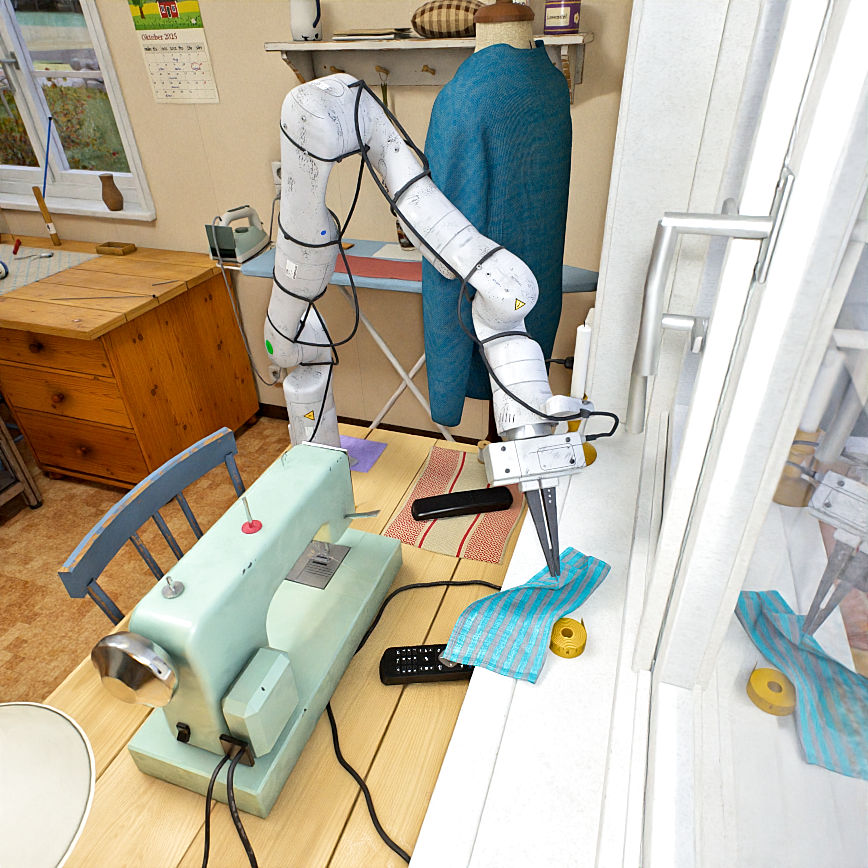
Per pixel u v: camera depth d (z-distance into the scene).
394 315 2.370
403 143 0.777
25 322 1.929
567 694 0.662
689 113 0.824
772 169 0.362
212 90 2.134
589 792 0.579
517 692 0.665
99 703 0.850
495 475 0.717
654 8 0.779
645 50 0.804
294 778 0.757
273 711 0.689
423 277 1.231
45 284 2.213
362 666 0.883
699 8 0.765
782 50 0.334
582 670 0.686
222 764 0.676
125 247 2.477
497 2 1.114
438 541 1.089
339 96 0.742
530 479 0.734
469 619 0.743
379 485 1.229
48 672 1.763
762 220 0.355
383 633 0.929
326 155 0.759
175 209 2.444
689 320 0.463
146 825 0.720
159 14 2.059
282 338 1.048
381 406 2.630
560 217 1.297
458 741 0.622
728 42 0.747
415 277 1.816
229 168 2.271
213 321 2.426
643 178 0.881
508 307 0.736
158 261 2.407
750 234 0.359
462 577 1.018
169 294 2.143
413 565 1.044
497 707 0.651
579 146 1.850
